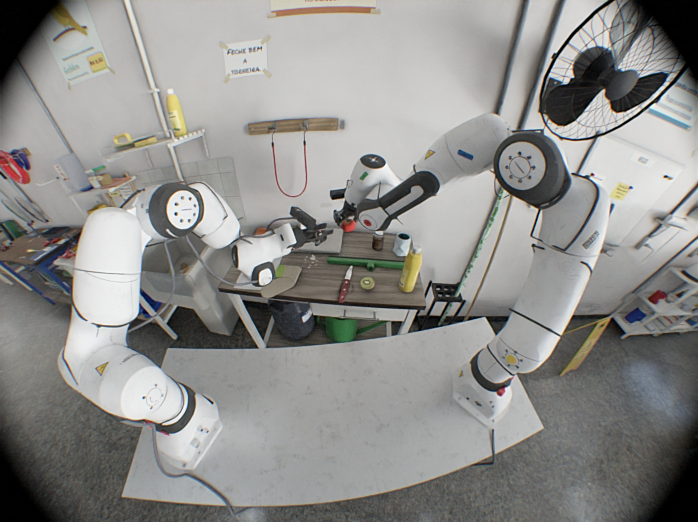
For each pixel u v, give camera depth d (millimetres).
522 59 553
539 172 212
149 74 628
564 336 1575
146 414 229
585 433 937
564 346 1494
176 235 312
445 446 451
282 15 540
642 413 936
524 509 707
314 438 476
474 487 839
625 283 1307
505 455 946
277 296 887
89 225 210
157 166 984
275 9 523
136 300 281
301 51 641
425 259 1351
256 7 515
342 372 629
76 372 201
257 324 1713
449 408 533
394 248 1093
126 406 202
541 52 518
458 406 534
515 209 1036
